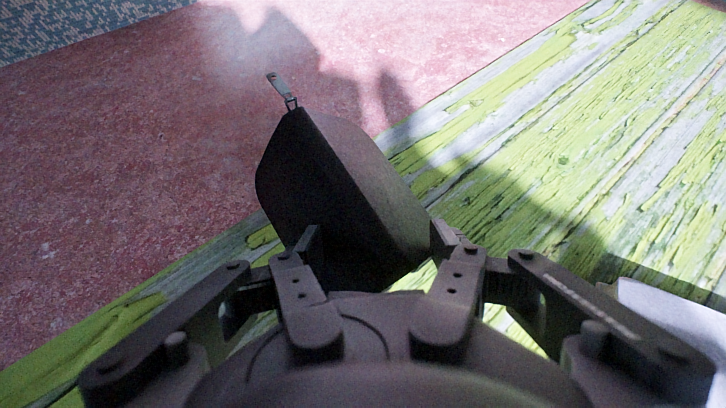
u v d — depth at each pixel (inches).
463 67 14.97
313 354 2.36
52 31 14.89
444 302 2.84
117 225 10.20
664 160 11.86
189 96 13.63
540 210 10.60
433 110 13.21
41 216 10.35
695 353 2.40
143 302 8.82
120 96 13.58
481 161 11.74
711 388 2.23
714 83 14.41
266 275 4.54
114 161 11.64
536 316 4.07
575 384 2.28
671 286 9.24
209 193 10.92
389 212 6.09
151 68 14.66
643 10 17.92
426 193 10.93
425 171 11.45
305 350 2.36
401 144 12.15
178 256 9.65
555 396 2.16
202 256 9.58
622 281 8.32
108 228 10.14
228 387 2.42
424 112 13.14
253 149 12.03
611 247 9.89
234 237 9.93
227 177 11.30
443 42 16.09
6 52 14.36
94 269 9.40
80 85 13.94
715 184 11.28
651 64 15.14
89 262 9.51
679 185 11.24
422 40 16.17
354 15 17.42
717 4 18.55
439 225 5.73
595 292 3.28
